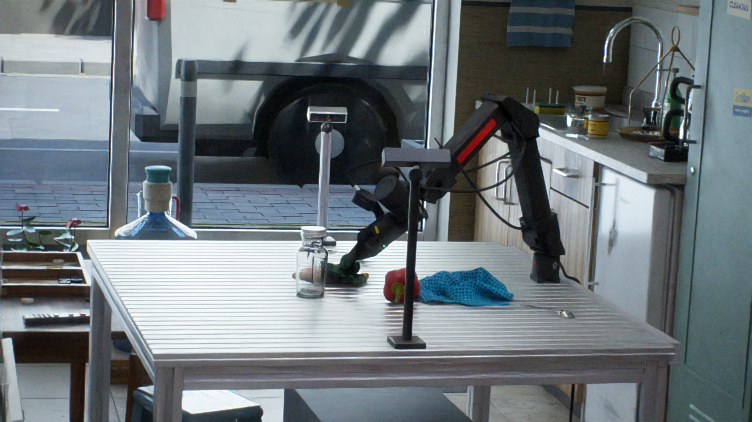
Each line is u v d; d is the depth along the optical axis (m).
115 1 6.790
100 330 4.442
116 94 6.829
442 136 7.115
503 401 6.199
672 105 6.260
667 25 6.657
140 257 4.266
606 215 5.673
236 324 3.657
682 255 5.244
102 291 4.427
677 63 6.563
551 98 7.017
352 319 3.753
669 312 5.358
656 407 3.673
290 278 4.128
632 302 5.449
